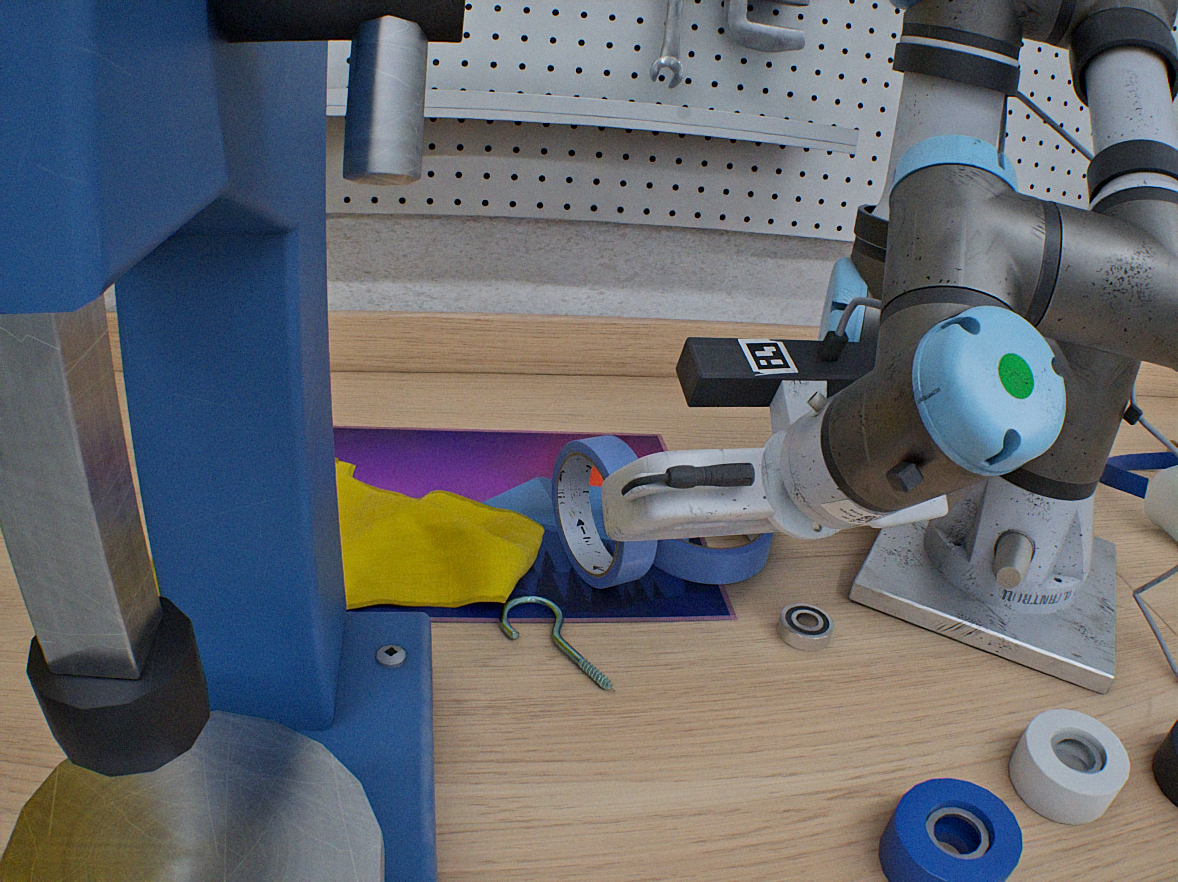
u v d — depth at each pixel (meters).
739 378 0.426
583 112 0.622
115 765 0.170
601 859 0.347
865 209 0.514
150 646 0.180
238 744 0.265
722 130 0.645
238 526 0.303
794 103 0.737
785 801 0.384
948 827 0.360
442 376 0.807
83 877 0.203
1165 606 0.548
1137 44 0.352
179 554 0.303
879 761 0.410
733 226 0.787
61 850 0.209
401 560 0.519
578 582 0.533
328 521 0.357
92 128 0.096
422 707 0.372
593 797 0.380
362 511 0.564
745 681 0.463
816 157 0.765
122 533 0.166
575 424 0.739
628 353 0.835
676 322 0.831
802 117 0.744
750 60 0.712
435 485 0.623
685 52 0.700
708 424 0.765
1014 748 0.418
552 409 0.762
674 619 0.508
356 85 0.150
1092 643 0.480
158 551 0.301
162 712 0.174
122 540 0.166
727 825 0.369
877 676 0.472
